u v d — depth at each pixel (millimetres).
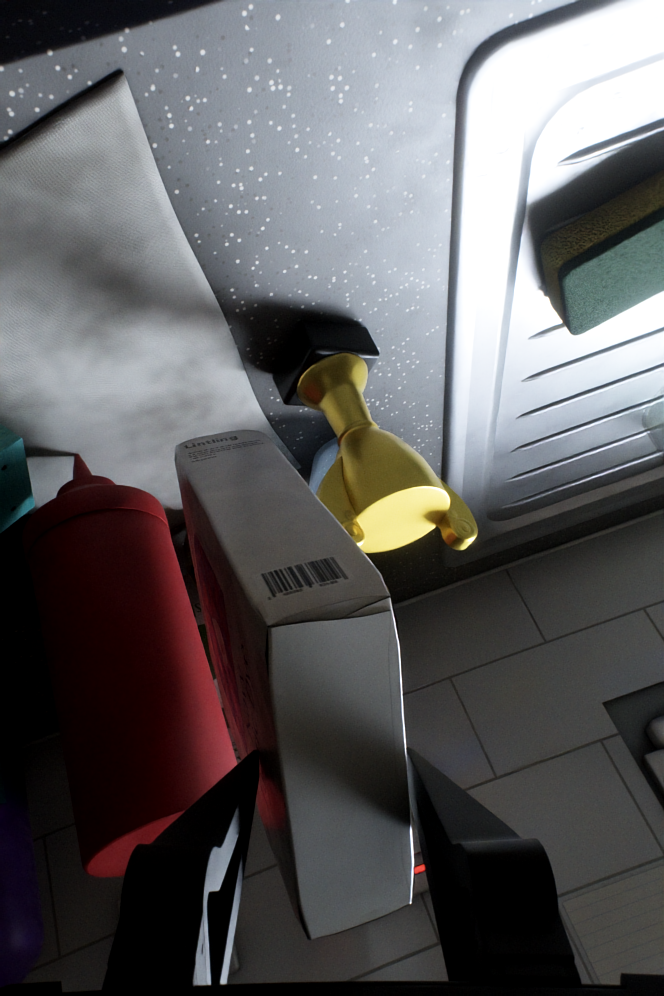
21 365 462
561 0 402
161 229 421
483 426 656
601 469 792
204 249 440
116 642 422
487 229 492
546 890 208
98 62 355
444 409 623
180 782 388
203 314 473
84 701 413
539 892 208
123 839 382
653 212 499
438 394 607
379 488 438
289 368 509
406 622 869
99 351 471
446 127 432
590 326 551
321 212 446
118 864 410
